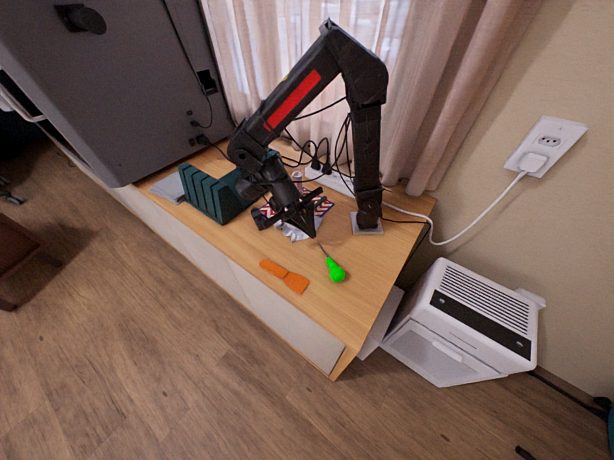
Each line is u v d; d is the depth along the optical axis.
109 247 1.295
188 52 0.684
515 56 0.438
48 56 0.478
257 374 0.889
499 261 0.731
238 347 0.953
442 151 0.538
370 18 0.486
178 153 0.799
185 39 0.663
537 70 0.432
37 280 1.152
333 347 0.538
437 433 0.779
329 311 0.473
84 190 1.632
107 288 1.126
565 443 0.765
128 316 1.035
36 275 1.171
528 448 0.756
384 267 0.546
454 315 0.558
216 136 0.892
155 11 0.582
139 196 0.856
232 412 0.812
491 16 0.356
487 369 0.586
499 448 0.756
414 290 0.773
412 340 0.728
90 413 0.806
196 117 0.793
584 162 0.473
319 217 0.646
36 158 1.907
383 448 0.753
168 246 1.304
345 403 0.832
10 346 0.948
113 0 0.516
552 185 0.528
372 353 0.943
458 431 0.783
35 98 0.499
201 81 0.795
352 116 0.395
